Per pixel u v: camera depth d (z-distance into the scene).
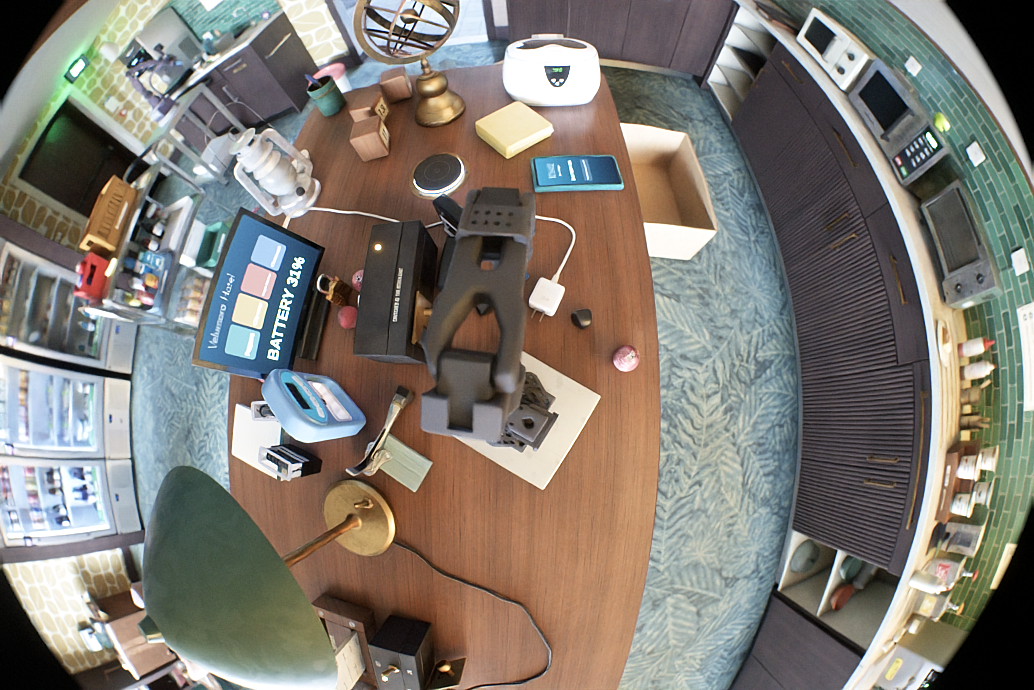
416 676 0.265
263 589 0.122
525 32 1.463
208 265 1.325
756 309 1.295
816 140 0.783
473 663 0.341
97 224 0.517
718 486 1.146
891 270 0.536
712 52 1.305
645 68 1.682
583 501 0.397
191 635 0.066
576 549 0.381
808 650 0.423
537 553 0.385
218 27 1.011
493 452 0.404
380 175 0.539
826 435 0.877
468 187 0.513
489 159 0.523
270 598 0.121
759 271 1.333
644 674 0.919
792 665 0.443
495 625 0.360
